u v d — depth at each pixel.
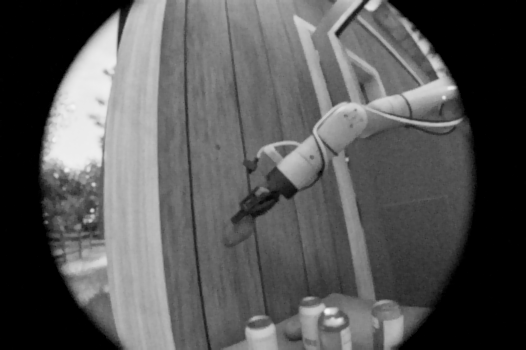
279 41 1.015
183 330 0.459
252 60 0.852
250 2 0.979
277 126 0.830
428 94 0.345
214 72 0.718
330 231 0.851
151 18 0.600
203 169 0.602
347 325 0.340
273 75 0.904
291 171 0.382
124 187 0.456
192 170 0.583
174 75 0.624
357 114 0.350
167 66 0.617
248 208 0.365
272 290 0.627
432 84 0.354
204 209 0.574
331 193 0.919
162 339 0.411
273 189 0.386
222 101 0.706
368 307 0.558
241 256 0.600
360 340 0.409
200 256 0.534
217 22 0.797
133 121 0.502
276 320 0.607
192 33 0.708
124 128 0.486
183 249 0.515
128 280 0.411
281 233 0.704
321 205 0.859
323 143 0.375
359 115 0.350
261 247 0.646
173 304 0.465
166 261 0.484
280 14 1.113
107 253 0.402
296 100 0.951
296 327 0.477
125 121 0.491
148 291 0.427
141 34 0.568
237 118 0.724
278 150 0.798
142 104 0.526
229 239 0.388
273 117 0.831
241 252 0.603
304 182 0.392
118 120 0.481
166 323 0.427
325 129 0.374
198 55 0.697
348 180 0.991
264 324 0.376
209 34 0.754
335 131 0.366
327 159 0.387
